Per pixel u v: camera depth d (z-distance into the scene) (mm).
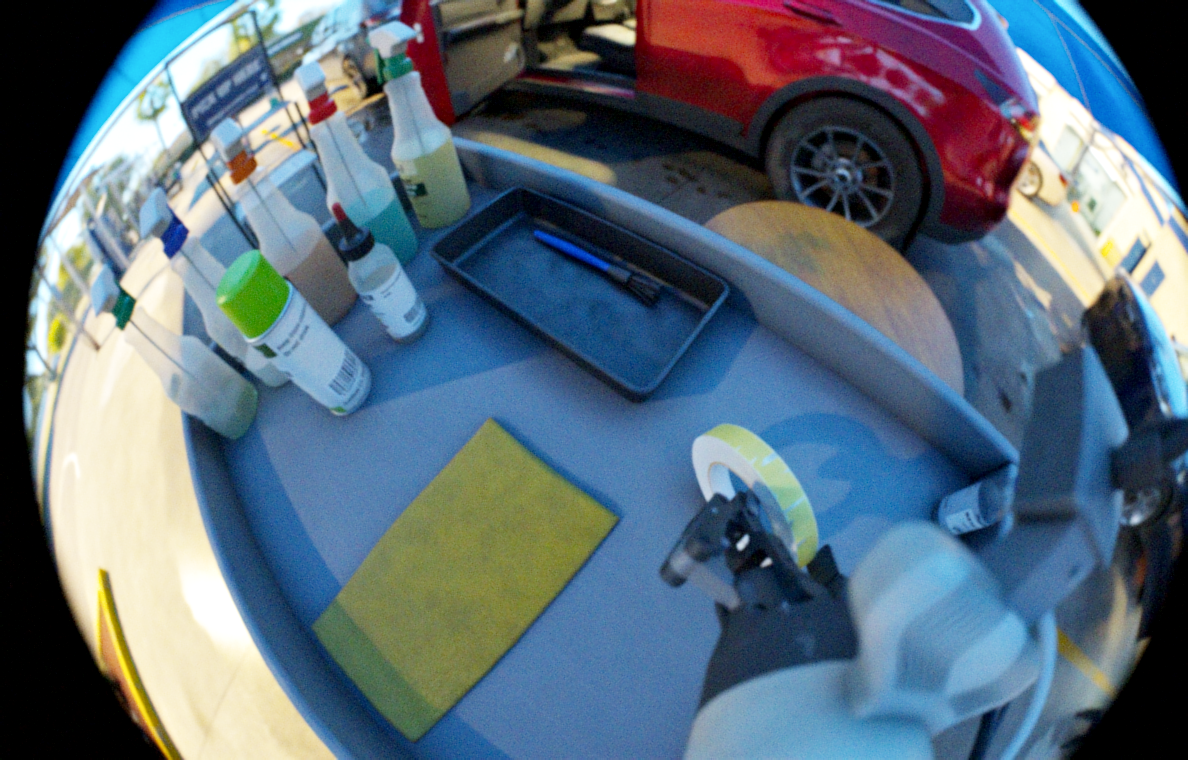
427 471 310
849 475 308
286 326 222
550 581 265
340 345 301
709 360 369
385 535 272
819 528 286
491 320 392
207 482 228
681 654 239
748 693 70
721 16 979
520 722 206
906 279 813
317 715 135
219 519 213
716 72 1222
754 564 157
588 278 416
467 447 315
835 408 343
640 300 401
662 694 222
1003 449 241
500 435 322
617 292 406
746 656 86
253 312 189
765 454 203
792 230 874
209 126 733
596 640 246
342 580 252
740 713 64
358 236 263
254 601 183
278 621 194
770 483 191
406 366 364
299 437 319
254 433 316
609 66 1738
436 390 350
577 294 405
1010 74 405
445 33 976
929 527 55
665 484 309
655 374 357
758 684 71
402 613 240
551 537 281
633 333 380
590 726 207
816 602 94
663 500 303
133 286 1982
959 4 495
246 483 284
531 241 449
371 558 260
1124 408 579
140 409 1042
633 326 384
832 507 294
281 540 260
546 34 1950
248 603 173
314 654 201
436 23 903
